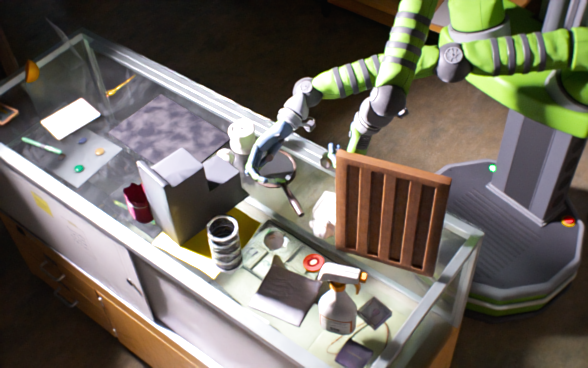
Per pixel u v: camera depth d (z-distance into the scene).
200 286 1.717
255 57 3.758
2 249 3.011
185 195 1.688
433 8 1.596
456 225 1.789
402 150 3.245
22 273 2.922
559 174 2.402
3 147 2.081
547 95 1.916
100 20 4.069
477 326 2.630
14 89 2.924
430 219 1.542
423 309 1.636
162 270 1.768
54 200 2.006
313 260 1.697
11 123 2.990
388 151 3.246
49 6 4.196
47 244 2.380
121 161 2.610
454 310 2.029
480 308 2.539
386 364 1.552
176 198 1.671
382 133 3.325
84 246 2.104
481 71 1.796
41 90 3.690
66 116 2.127
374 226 1.640
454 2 2.049
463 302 1.975
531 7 3.894
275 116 3.448
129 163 2.584
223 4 4.097
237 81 3.638
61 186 1.964
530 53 1.747
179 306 1.939
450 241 2.576
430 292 1.665
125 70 3.755
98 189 2.527
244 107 3.505
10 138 3.021
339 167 1.524
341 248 1.738
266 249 2.296
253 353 1.792
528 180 2.537
